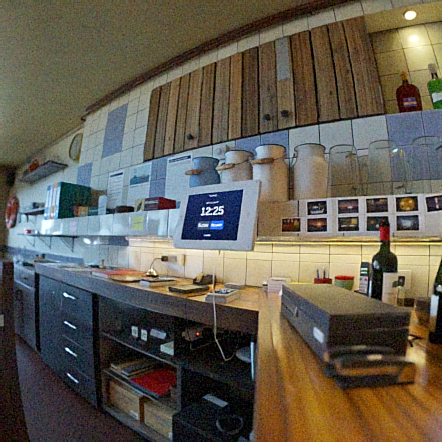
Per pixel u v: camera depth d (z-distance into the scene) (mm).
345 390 349
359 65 1063
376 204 755
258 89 1383
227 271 1577
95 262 2411
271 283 1340
